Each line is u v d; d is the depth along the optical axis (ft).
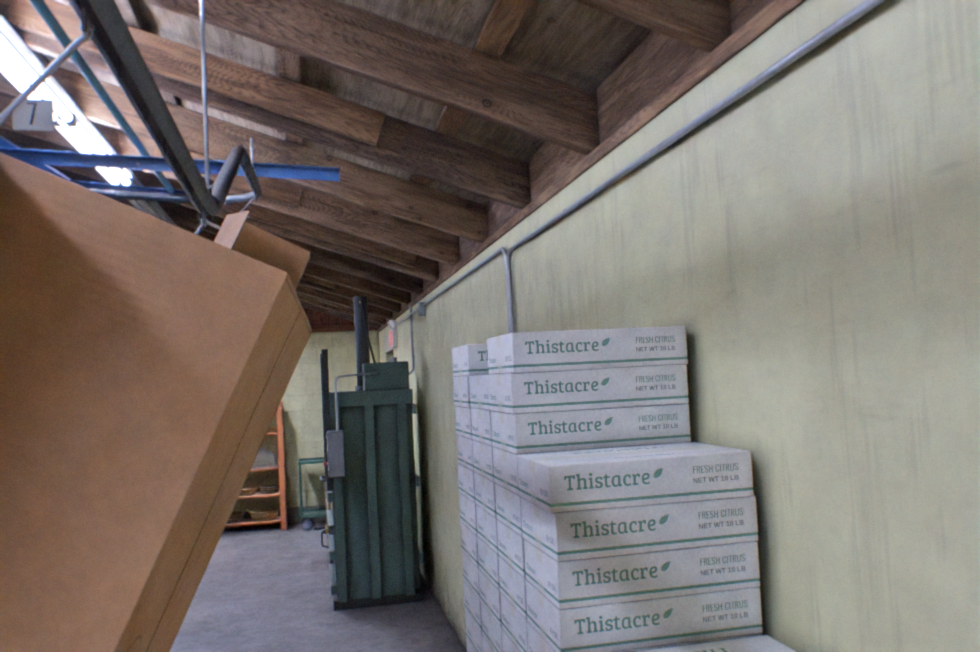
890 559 4.450
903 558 4.351
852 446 4.726
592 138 8.746
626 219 7.901
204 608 22.038
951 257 3.946
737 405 5.982
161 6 8.004
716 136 6.129
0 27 9.392
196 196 5.623
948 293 3.973
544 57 8.606
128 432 2.288
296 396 35.221
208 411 2.328
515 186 11.476
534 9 7.715
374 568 21.200
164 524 2.265
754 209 5.652
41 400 2.272
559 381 6.302
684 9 5.969
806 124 5.034
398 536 21.577
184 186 5.244
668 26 5.951
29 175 2.348
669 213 6.967
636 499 5.427
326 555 28.084
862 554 4.677
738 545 5.560
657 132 7.138
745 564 5.562
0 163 2.341
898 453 4.356
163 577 2.465
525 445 6.220
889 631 4.480
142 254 2.361
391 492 21.606
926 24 4.044
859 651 4.736
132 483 2.269
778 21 5.273
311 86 11.258
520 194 11.484
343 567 21.041
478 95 8.510
